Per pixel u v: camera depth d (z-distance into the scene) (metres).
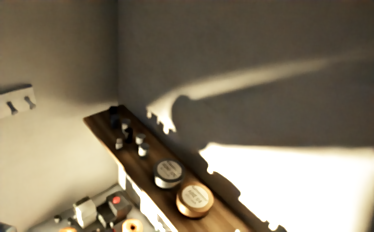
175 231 0.784
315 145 0.555
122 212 1.389
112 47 1.068
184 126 0.904
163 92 0.934
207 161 0.869
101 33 1.004
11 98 0.923
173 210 0.828
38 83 0.971
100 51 1.046
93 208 1.346
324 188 0.572
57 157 1.236
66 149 1.240
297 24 0.502
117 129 1.093
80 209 1.309
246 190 0.769
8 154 1.070
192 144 0.903
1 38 0.815
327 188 0.566
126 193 1.578
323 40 0.476
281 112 0.593
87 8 0.918
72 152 1.274
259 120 0.648
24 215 1.329
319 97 0.516
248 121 0.677
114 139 1.048
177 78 0.846
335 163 0.534
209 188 0.900
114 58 1.104
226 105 0.718
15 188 1.194
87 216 1.348
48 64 0.952
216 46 0.676
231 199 0.837
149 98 1.023
